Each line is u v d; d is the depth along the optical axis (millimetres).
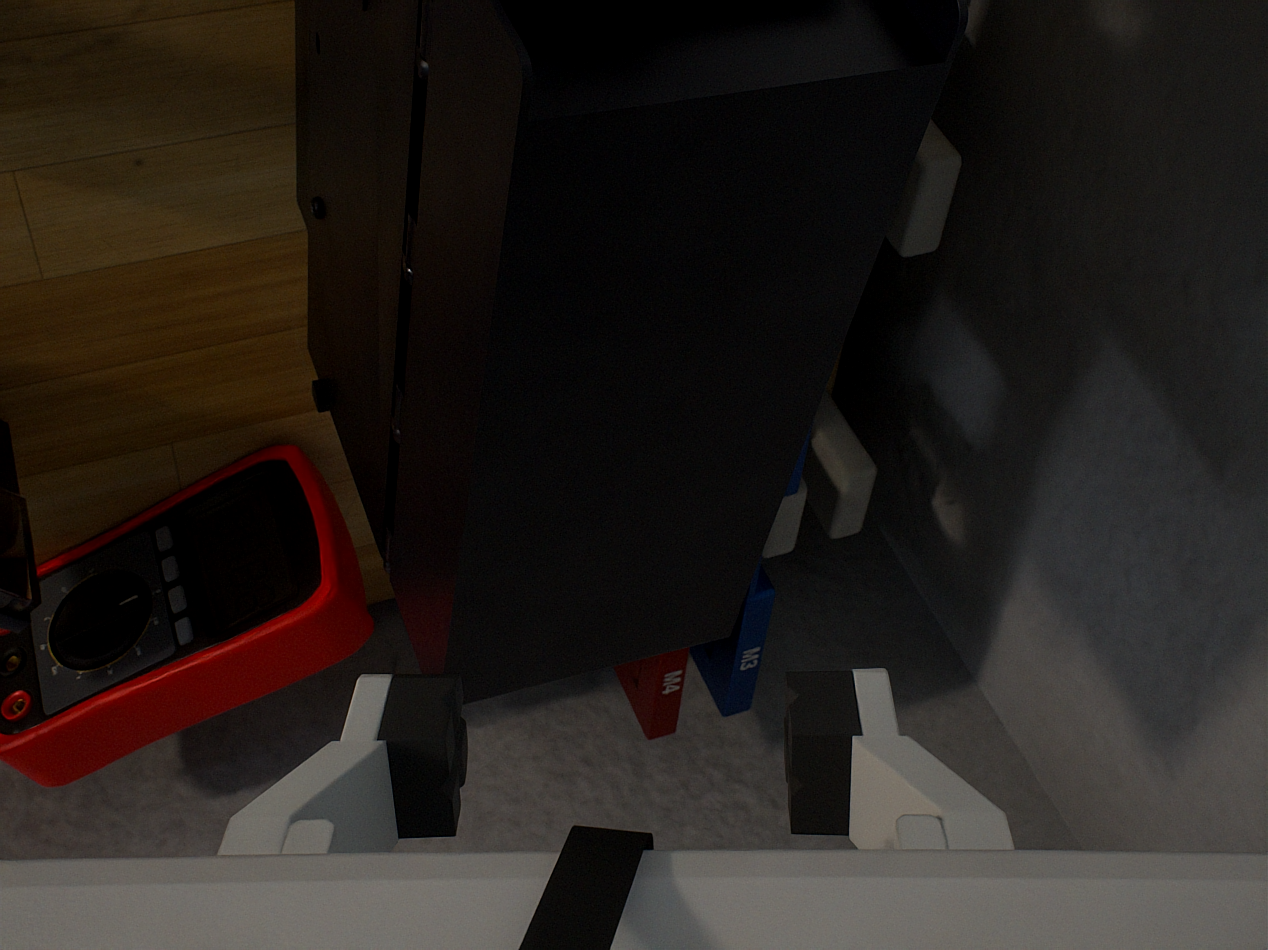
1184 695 551
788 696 237
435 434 338
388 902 189
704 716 666
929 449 674
